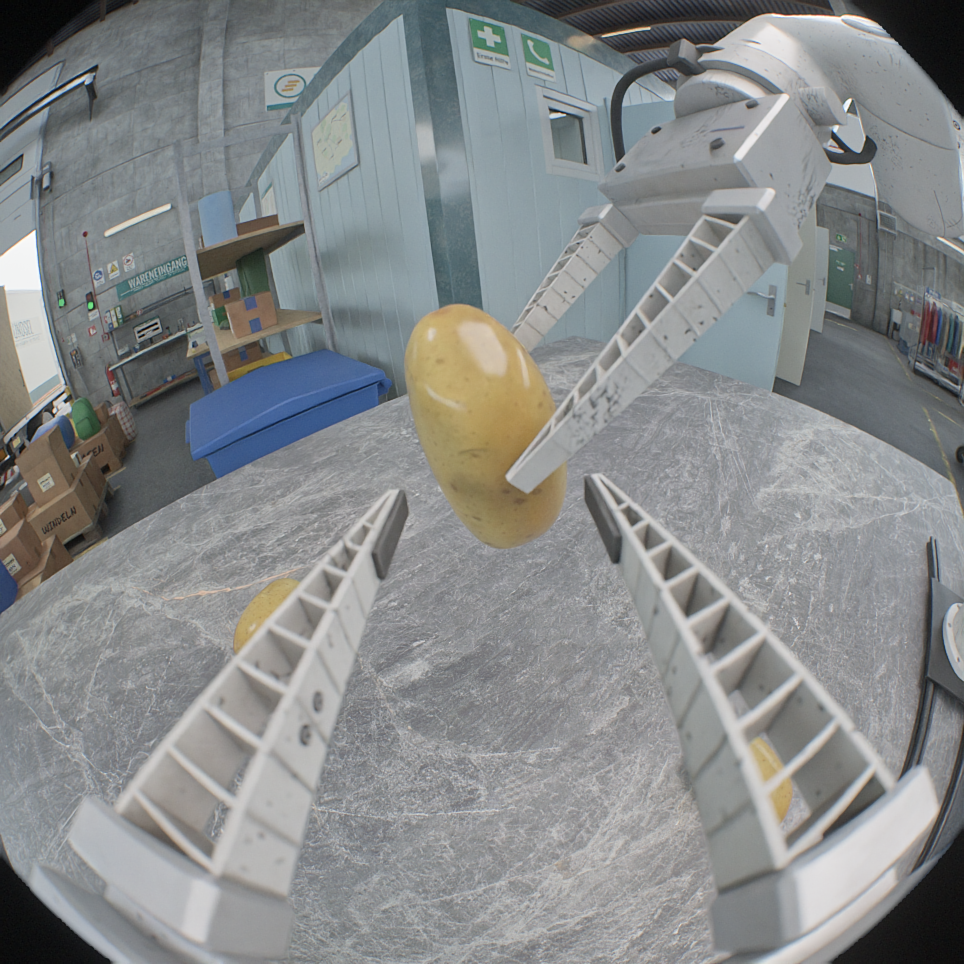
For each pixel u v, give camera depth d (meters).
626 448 0.610
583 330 1.954
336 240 1.981
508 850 0.188
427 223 1.311
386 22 0.776
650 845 0.169
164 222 3.993
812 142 0.057
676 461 0.564
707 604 0.059
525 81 1.078
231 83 3.207
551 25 0.930
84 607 0.386
